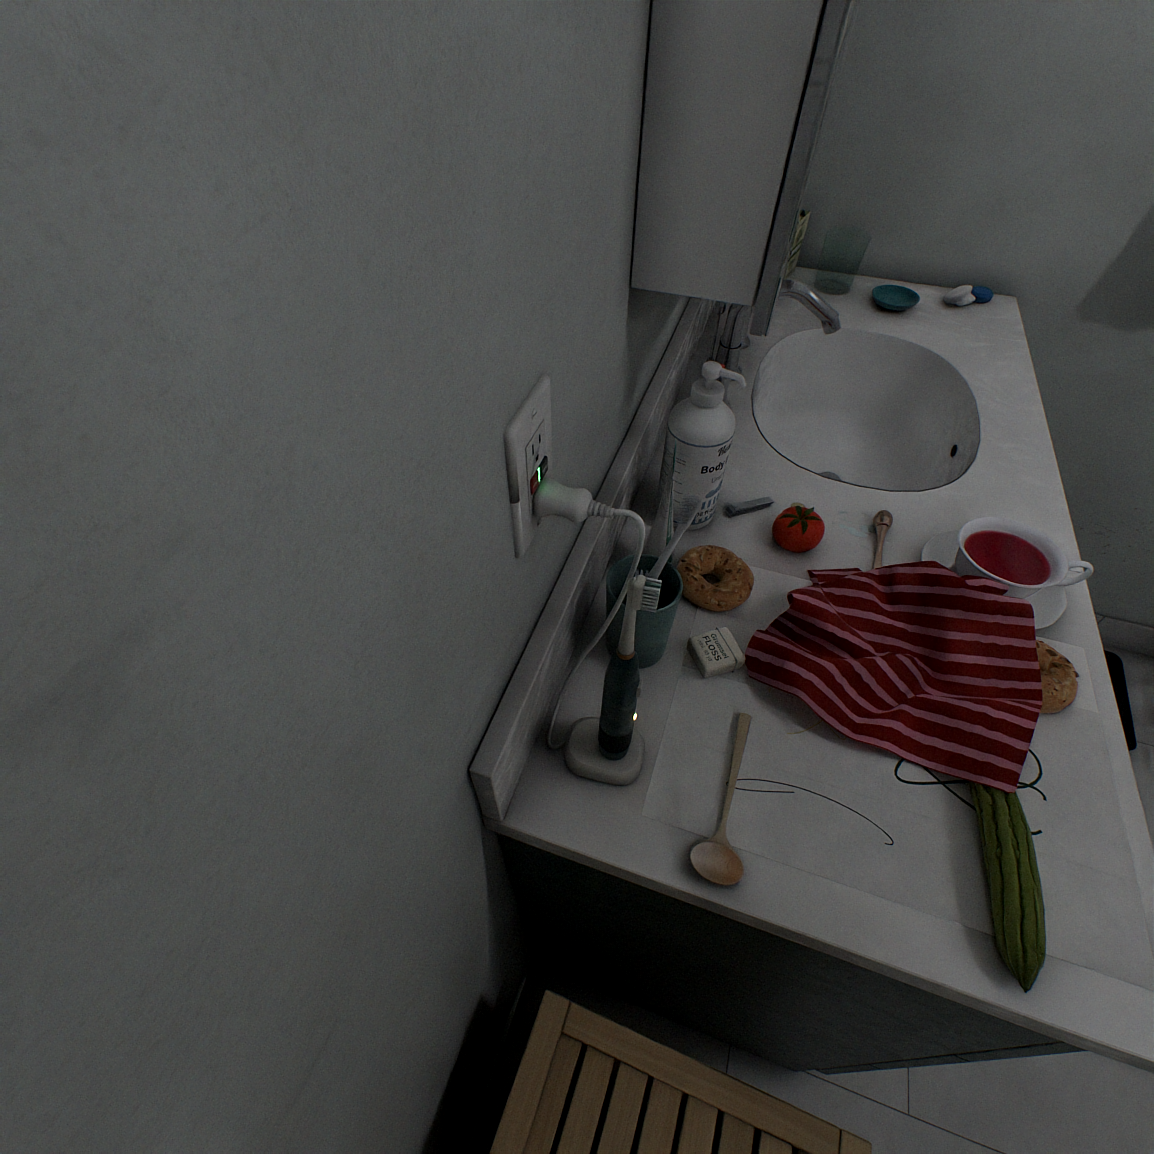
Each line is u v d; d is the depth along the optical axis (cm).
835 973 58.0
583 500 43.4
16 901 14.8
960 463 92.6
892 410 113.3
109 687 15.7
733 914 50.9
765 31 41.3
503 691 51.6
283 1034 29.5
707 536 76.6
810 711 61.1
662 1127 61.1
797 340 109.5
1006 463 85.3
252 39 14.9
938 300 115.9
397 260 22.7
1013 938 45.8
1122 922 49.0
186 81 13.7
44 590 13.5
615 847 52.9
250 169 15.8
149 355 14.5
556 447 48.3
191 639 17.9
